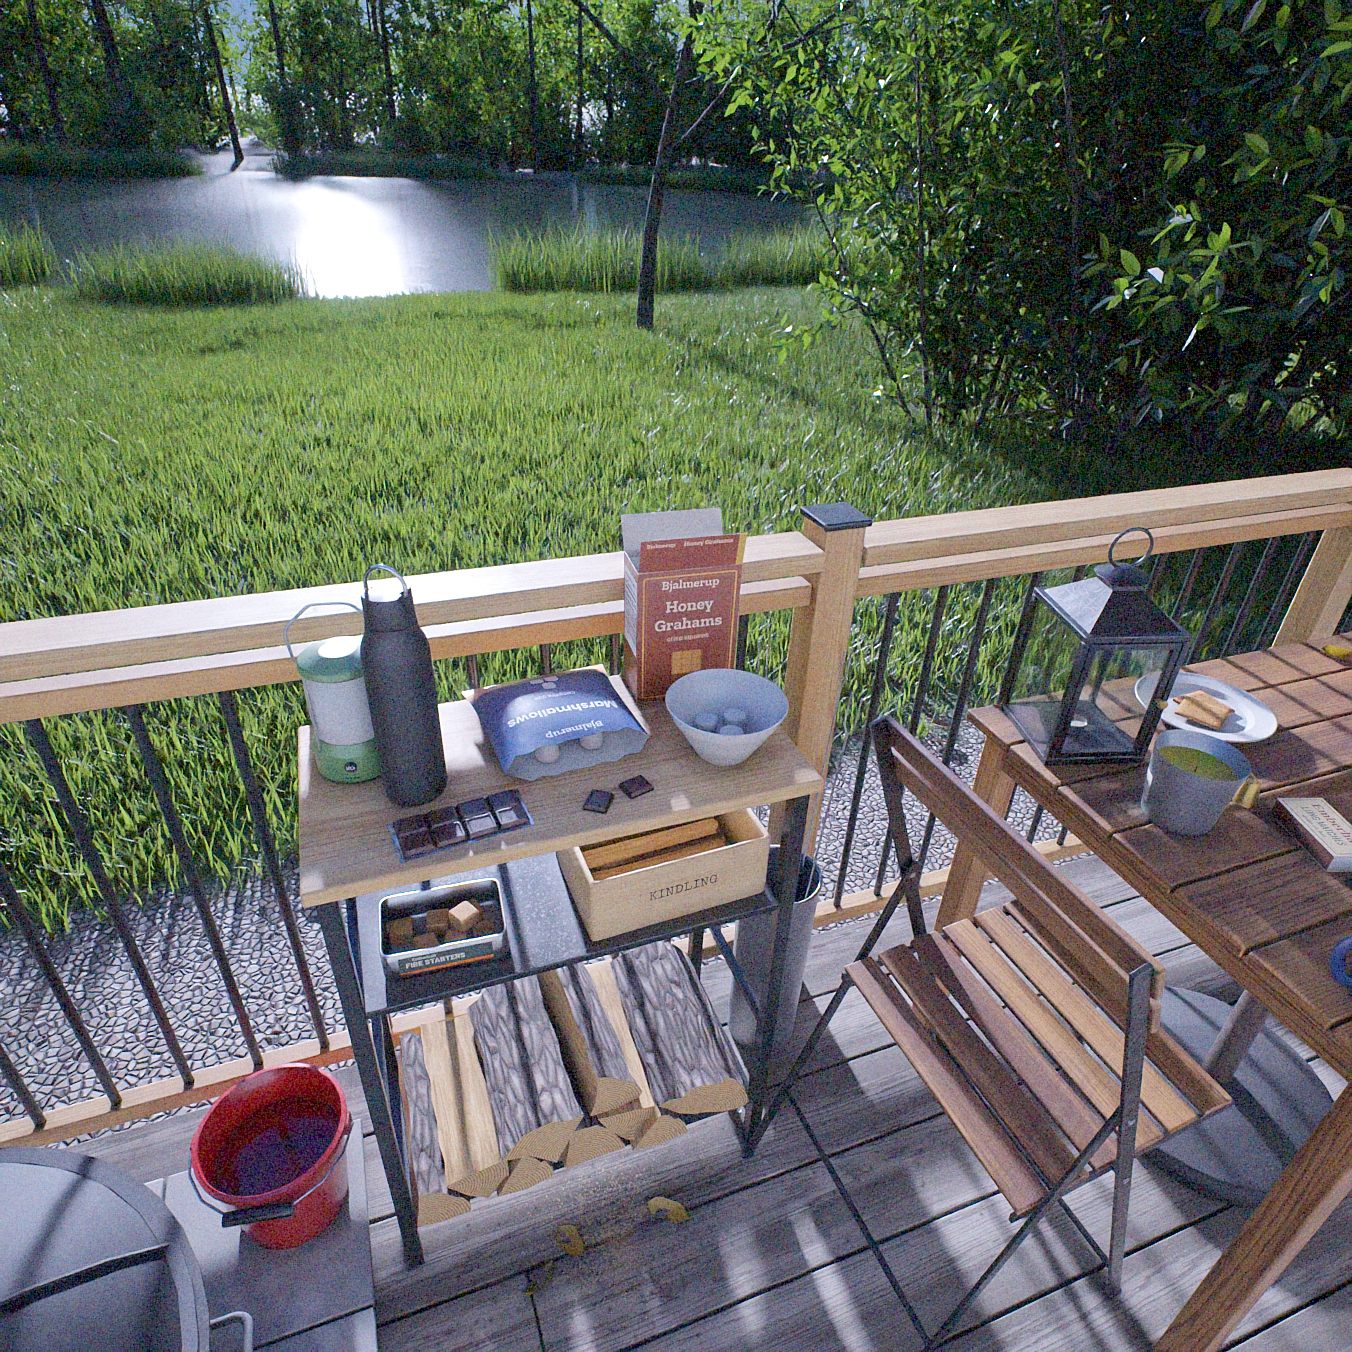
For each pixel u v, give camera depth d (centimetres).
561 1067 134.0
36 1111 133.0
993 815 90.7
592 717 106.6
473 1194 127.4
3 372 666.7
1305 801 114.1
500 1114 129.7
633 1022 145.2
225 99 4966.7
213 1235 131.4
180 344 871.2
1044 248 471.6
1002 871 94.6
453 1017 153.8
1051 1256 134.9
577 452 483.8
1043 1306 129.0
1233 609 333.1
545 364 744.0
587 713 107.4
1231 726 132.3
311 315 1003.4
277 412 570.5
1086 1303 129.5
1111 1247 116.1
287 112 4976.0
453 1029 145.7
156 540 362.9
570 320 936.0
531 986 146.4
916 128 500.7
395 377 707.1
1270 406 568.0
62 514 367.9
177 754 232.3
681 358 748.9
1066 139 494.6
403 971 103.2
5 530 361.2
